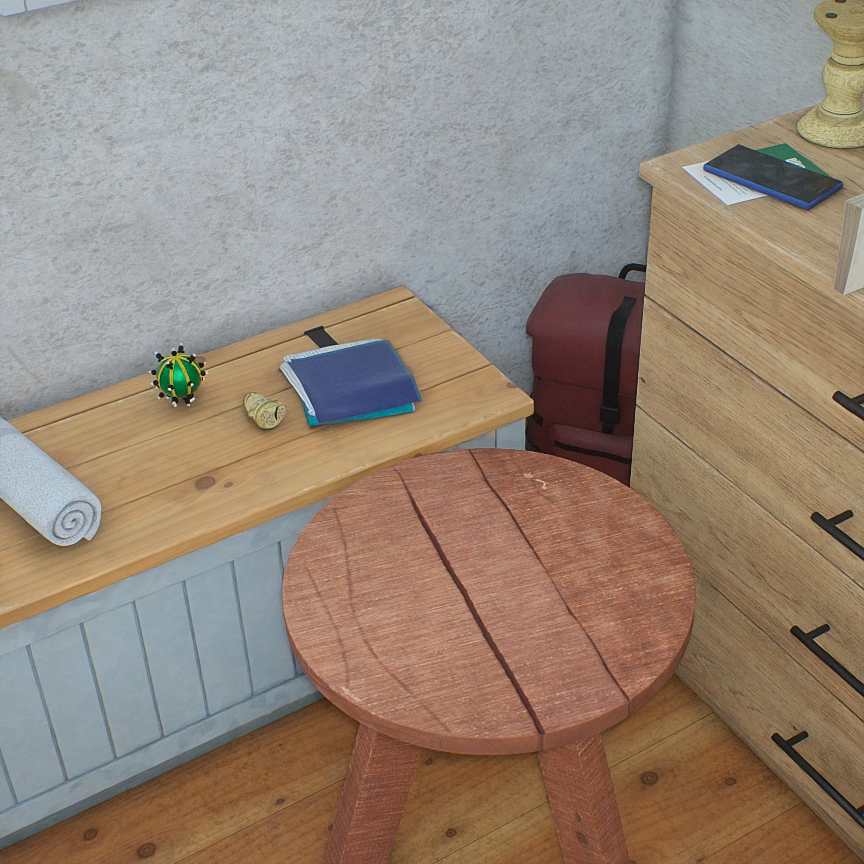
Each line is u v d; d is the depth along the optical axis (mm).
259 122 2018
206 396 2062
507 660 1603
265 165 2061
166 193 1999
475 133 2236
